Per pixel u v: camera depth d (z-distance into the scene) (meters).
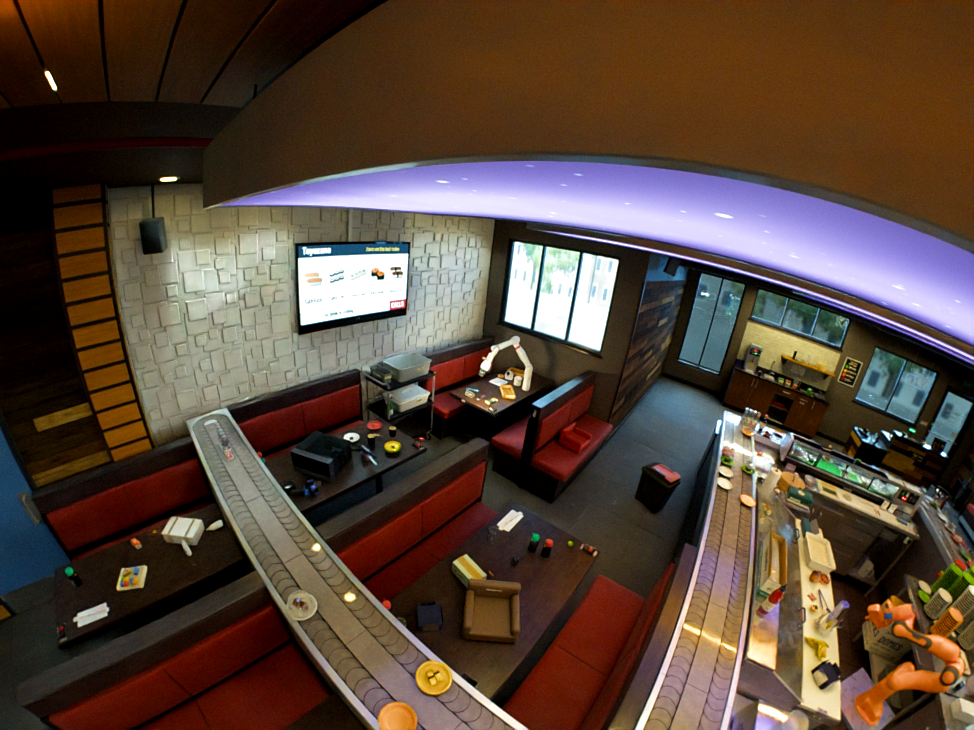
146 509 2.040
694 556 1.822
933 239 0.085
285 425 3.262
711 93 0.111
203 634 1.175
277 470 2.653
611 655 1.778
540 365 5.140
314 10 0.330
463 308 5.100
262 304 2.874
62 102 0.366
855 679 1.074
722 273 4.819
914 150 0.062
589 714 1.320
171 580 1.536
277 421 3.177
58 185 1.068
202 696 1.196
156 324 2.171
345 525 1.872
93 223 1.386
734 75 0.101
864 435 4.229
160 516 2.191
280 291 2.955
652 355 5.955
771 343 6.158
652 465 3.747
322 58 0.274
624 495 3.942
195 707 1.125
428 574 1.998
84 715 0.643
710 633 1.349
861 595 2.248
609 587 2.272
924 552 1.757
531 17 0.146
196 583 1.592
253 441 3.020
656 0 0.106
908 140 0.063
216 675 1.225
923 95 0.050
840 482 2.550
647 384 6.564
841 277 0.370
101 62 0.289
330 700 1.215
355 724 1.136
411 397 4.252
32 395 1.323
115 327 1.706
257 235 2.598
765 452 3.227
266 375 3.125
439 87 0.201
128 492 1.903
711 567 1.756
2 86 0.191
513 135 0.180
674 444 5.114
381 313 3.867
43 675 0.586
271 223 2.668
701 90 0.113
